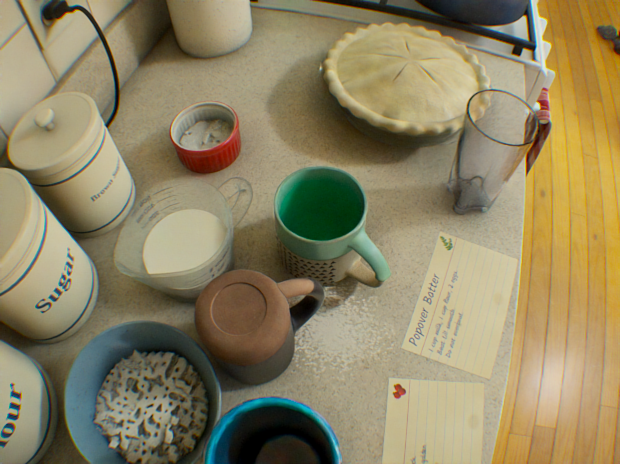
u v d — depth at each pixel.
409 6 0.792
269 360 0.381
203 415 0.397
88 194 0.466
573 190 1.690
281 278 0.504
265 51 0.701
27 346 0.455
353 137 0.606
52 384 0.431
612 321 1.402
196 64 0.688
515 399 1.286
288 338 0.393
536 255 1.541
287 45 0.709
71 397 0.375
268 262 0.513
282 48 0.705
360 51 0.608
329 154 0.591
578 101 1.967
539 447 1.201
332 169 0.464
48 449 0.397
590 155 1.789
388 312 0.483
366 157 0.589
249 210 0.548
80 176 0.441
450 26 0.713
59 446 0.400
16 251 0.336
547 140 1.824
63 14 0.459
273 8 0.769
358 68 0.587
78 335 0.465
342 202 0.505
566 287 1.475
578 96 1.987
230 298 0.372
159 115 0.631
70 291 0.429
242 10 0.655
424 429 0.419
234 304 0.369
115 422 0.390
